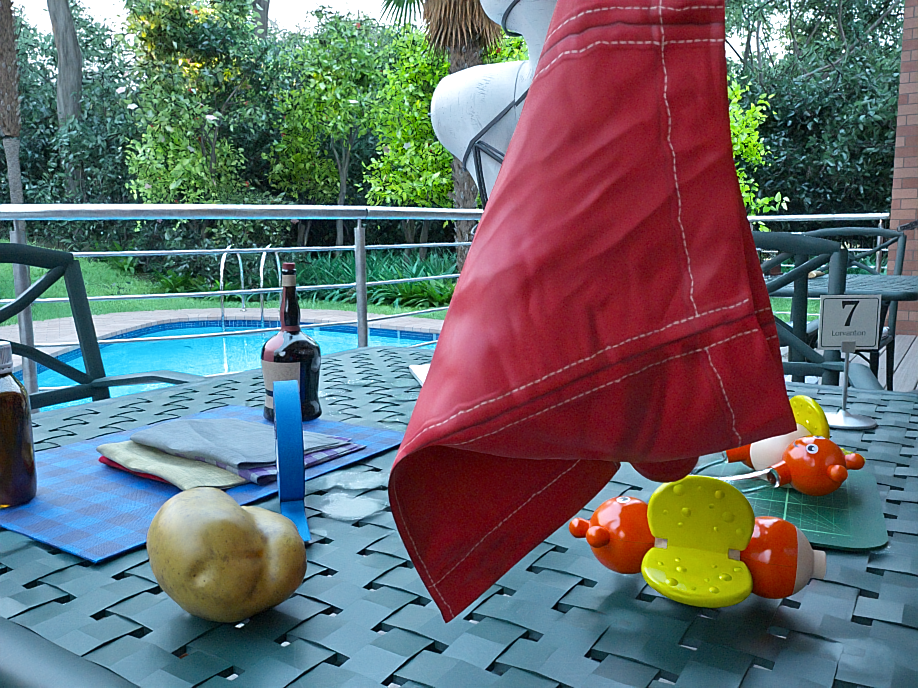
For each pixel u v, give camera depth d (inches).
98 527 20.49
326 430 30.23
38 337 294.00
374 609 16.15
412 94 441.61
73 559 18.90
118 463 24.79
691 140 10.72
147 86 433.47
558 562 18.34
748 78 483.00
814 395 36.14
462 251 368.44
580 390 10.53
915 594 16.51
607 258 10.59
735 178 11.26
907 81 248.41
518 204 10.73
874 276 119.46
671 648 14.54
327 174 513.20
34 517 21.28
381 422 32.58
